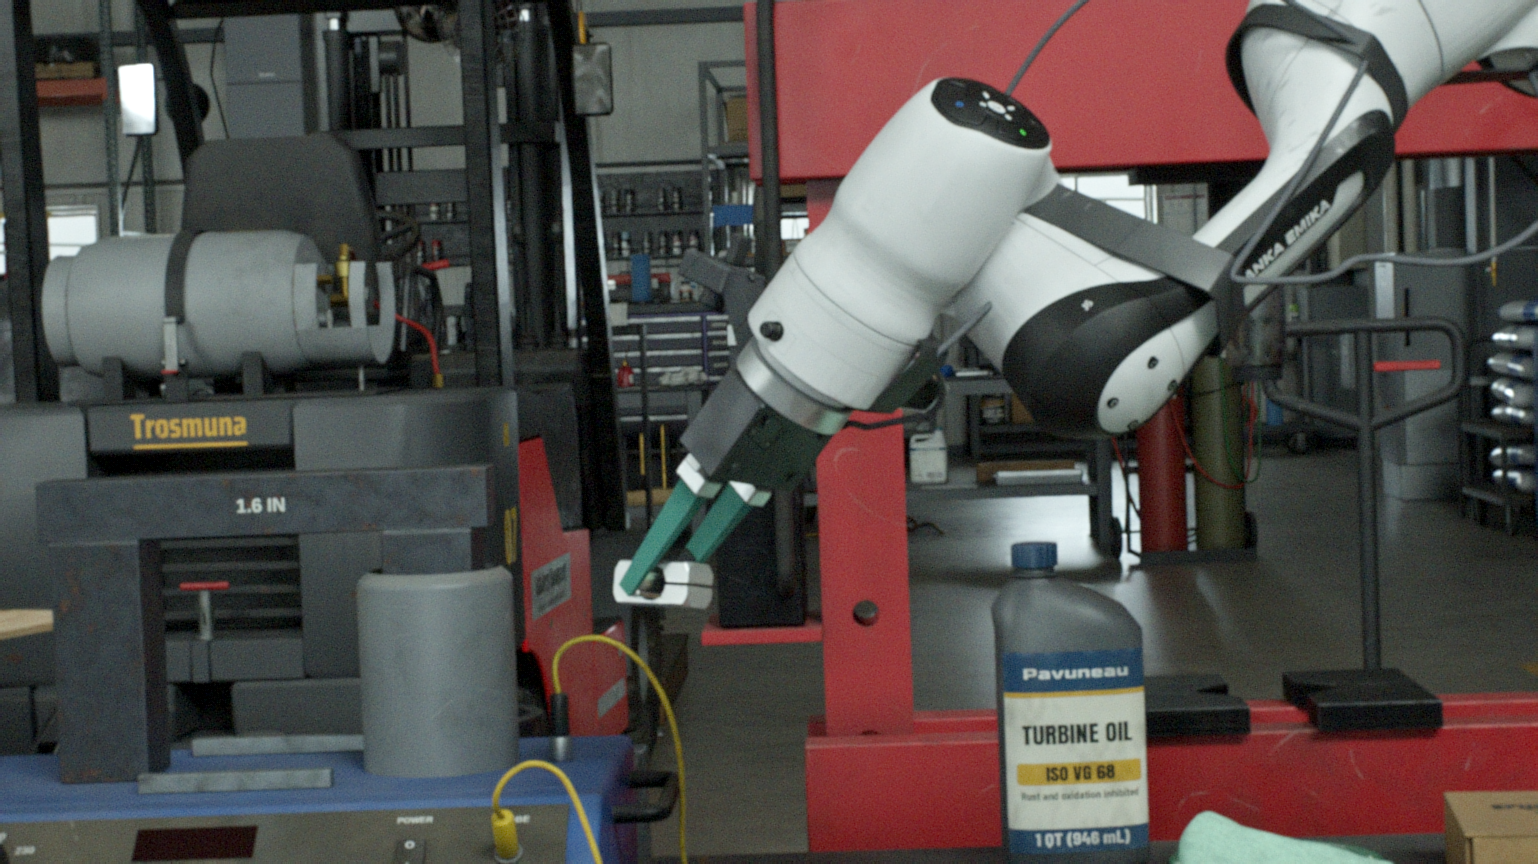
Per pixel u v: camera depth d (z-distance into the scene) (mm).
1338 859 1760
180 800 1811
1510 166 15616
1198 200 22137
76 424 5856
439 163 22470
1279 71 1582
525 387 6764
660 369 15930
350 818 1764
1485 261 15646
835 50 2558
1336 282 21832
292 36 21533
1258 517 15350
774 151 2533
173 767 1942
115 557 1879
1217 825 1796
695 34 22369
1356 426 5104
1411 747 2552
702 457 1568
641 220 22285
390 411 5789
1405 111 1604
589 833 1688
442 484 1880
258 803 1785
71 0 22512
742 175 22261
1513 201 15625
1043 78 2553
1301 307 21421
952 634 10672
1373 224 20993
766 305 1549
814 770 2571
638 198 22277
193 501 1886
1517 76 1665
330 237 6507
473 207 6243
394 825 1757
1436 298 16065
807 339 1527
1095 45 2550
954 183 1490
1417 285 16065
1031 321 1526
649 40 22379
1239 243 1534
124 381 5992
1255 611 11042
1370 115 1565
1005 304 1542
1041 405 1531
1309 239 1570
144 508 1887
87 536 1889
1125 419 1536
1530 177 14767
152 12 7347
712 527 1626
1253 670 9389
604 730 7255
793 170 2565
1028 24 2551
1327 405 21139
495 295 6255
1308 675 2721
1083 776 1997
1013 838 2005
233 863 1741
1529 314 13774
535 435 6488
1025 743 1996
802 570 2600
